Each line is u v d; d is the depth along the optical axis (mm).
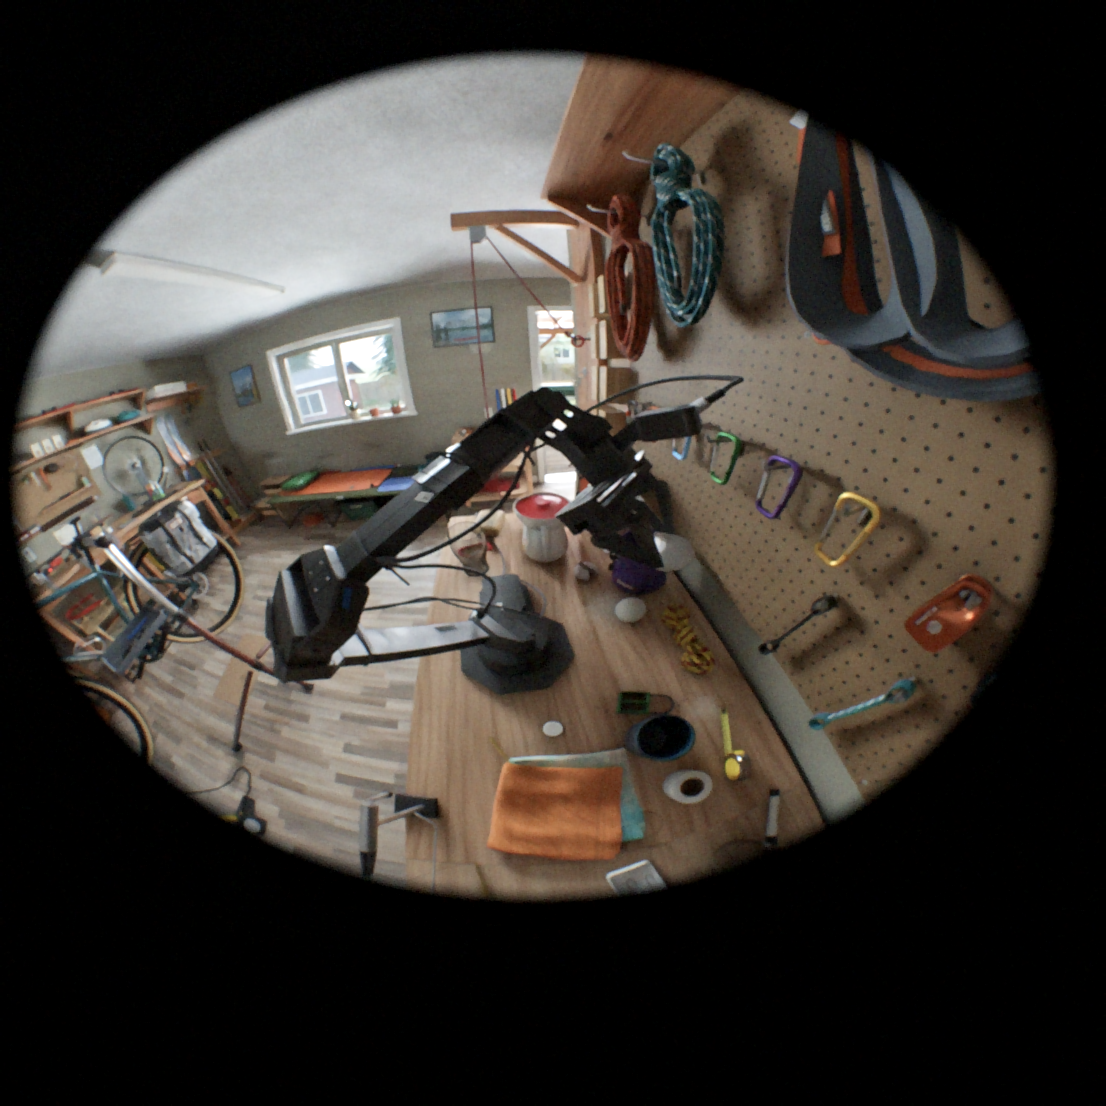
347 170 288
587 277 772
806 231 80
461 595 572
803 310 125
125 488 847
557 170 270
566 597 559
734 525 384
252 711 518
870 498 159
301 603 144
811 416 224
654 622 468
